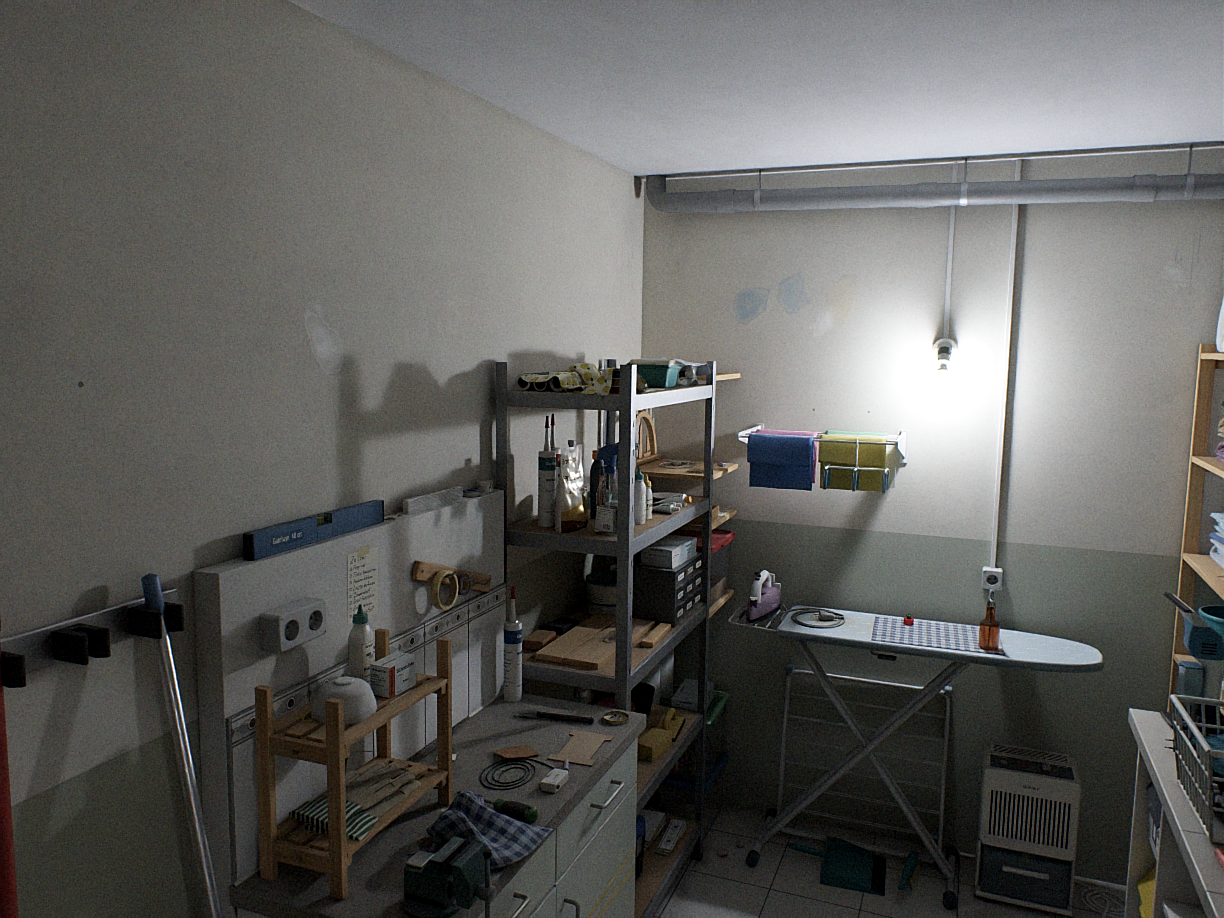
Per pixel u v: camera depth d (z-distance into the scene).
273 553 1.718
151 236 1.482
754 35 1.894
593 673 2.526
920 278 3.240
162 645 1.470
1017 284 3.126
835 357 3.378
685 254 3.550
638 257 3.571
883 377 3.322
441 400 2.313
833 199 3.217
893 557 3.375
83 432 1.389
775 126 2.672
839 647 3.484
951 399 3.243
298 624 1.703
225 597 1.592
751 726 3.649
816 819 3.589
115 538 1.451
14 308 1.279
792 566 3.520
